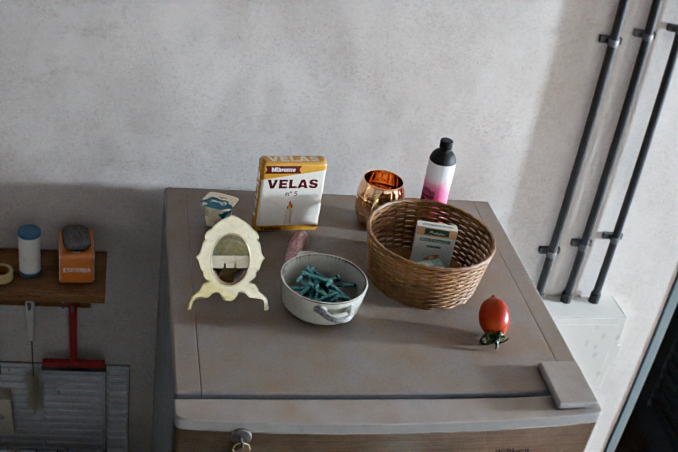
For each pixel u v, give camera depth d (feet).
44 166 6.566
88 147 6.549
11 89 6.214
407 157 7.024
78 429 7.901
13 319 7.214
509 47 6.671
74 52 6.158
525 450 5.199
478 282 5.841
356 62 6.548
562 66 6.820
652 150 7.351
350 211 6.581
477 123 6.964
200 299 5.506
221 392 4.882
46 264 6.764
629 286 8.079
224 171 6.835
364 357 5.289
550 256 7.611
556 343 5.651
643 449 13.979
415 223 6.234
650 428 13.858
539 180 7.326
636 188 7.525
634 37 6.781
